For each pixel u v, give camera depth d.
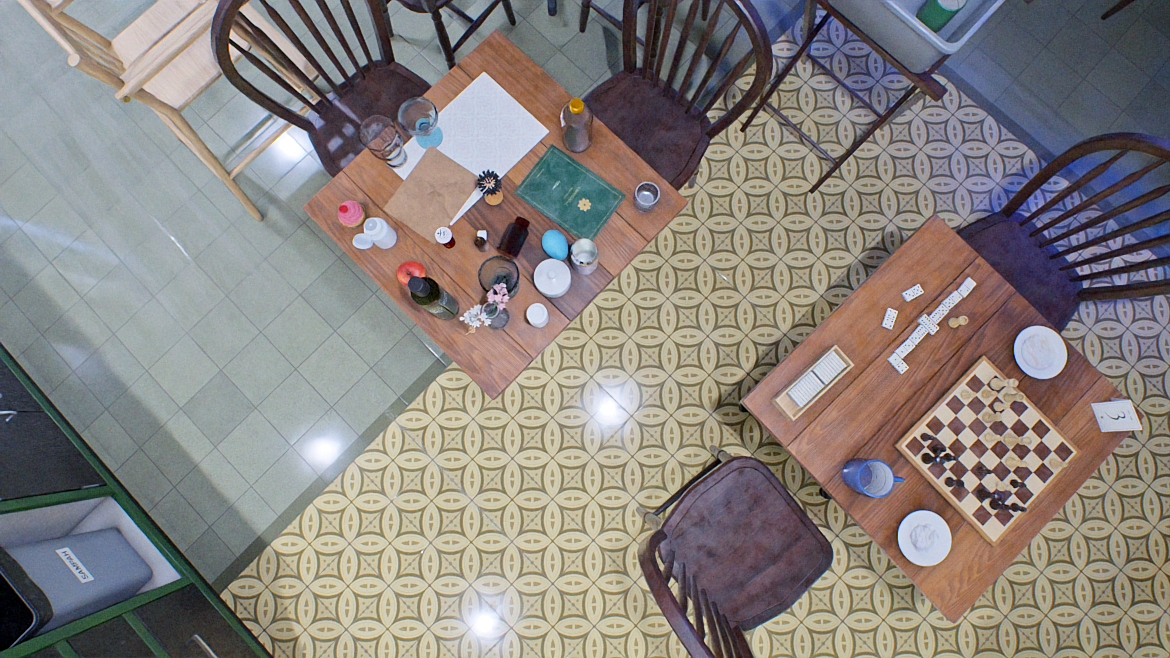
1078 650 2.039
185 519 2.119
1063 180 2.292
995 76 2.357
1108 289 1.691
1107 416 1.397
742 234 2.265
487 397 2.179
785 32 2.389
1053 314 1.760
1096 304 2.219
